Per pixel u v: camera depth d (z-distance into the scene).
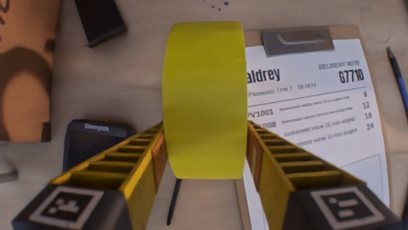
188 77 0.128
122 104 0.253
